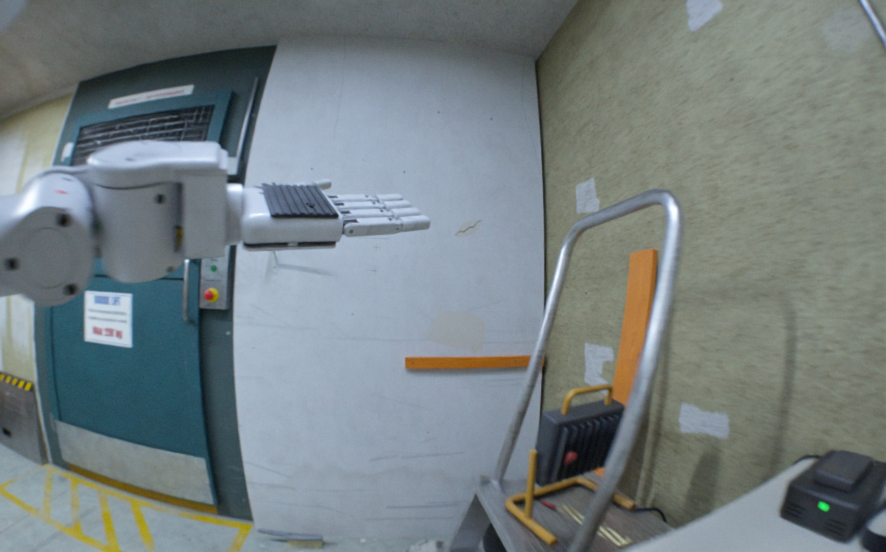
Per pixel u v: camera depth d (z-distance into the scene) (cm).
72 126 108.9
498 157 148.1
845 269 33.9
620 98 95.1
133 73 118.7
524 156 150.6
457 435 137.8
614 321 101.6
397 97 141.0
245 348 123.4
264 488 120.1
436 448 135.8
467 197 144.3
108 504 91.6
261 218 24.6
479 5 120.6
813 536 17.9
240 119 132.3
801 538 18.6
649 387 35.9
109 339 111.3
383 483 130.5
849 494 16.7
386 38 141.5
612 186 103.2
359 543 121.7
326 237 28.4
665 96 75.4
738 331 57.0
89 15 69.6
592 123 112.5
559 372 134.7
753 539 22.0
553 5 116.6
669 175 77.7
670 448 71.7
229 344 127.3
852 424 29.0
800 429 39.1
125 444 108.0
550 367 142.9
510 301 145.3
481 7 121.8
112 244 17.9
